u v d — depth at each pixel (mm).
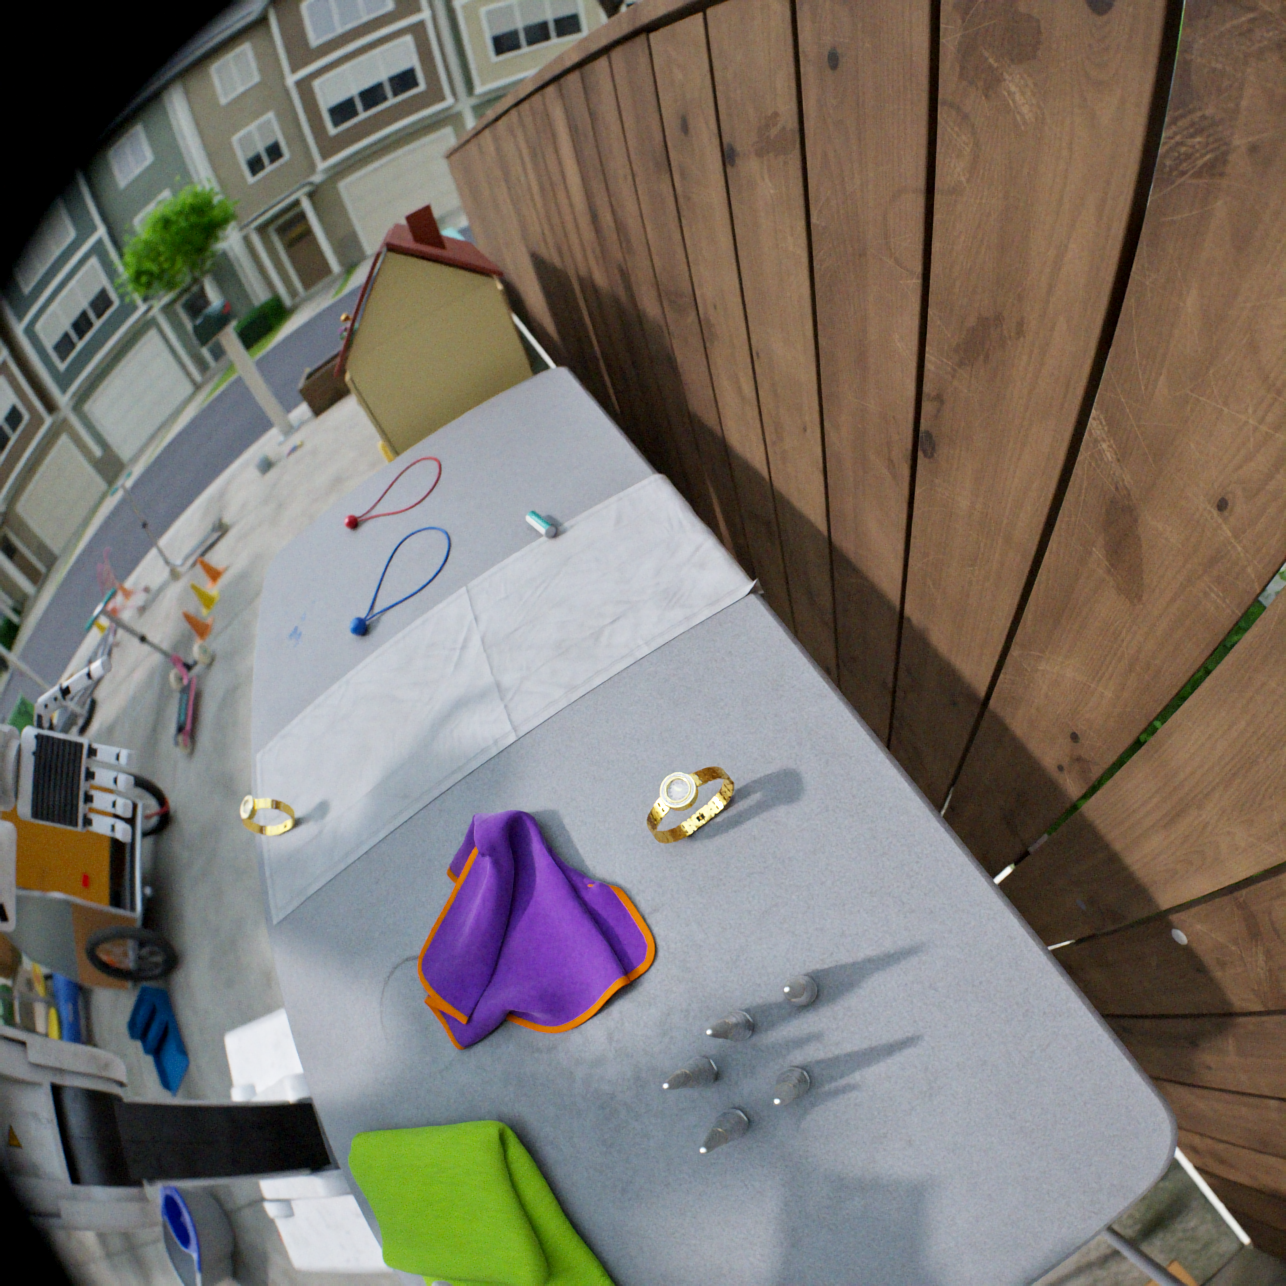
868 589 711
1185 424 235
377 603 516
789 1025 335
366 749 431
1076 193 187
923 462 458
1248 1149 537
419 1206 231
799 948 357
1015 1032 326
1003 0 109
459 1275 206
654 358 881
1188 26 71
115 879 955
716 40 234
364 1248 439
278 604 542
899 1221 273
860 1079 318
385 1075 304
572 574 506
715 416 805
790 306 460
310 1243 414
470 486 593
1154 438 258
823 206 328
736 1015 317
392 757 427
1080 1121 295
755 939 360
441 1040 322
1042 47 124
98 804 188
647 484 558
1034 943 351
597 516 541
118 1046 720
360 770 422
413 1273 206
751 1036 332
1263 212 123
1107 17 90
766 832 392
